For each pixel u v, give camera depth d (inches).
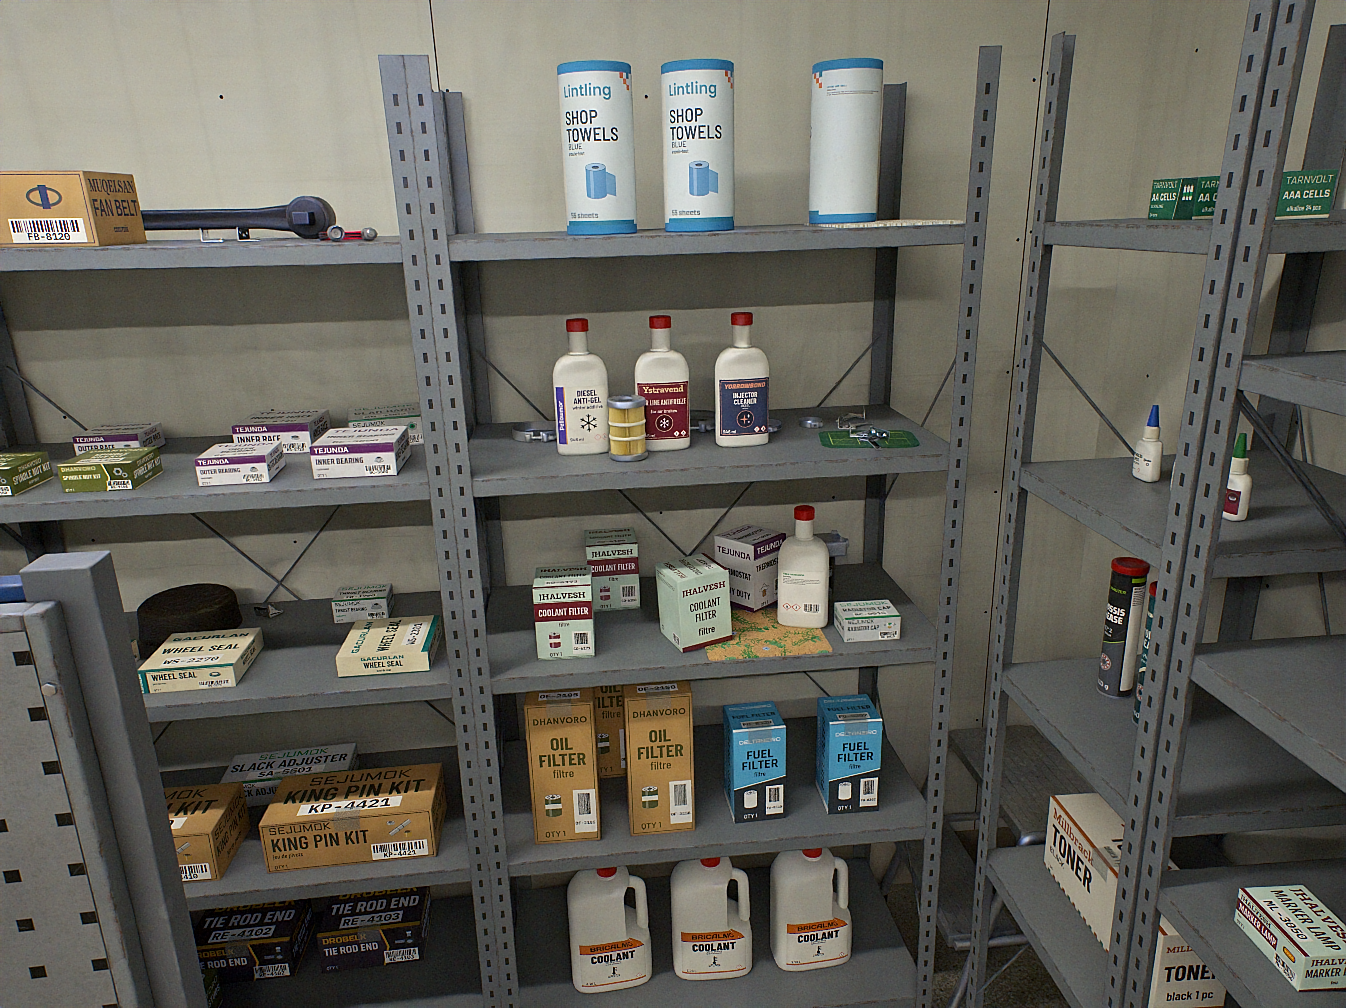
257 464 62.54
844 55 74.36
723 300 79.15
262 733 86.81
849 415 77.14
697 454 67.20
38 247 57.49
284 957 83.55
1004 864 70.48
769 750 74.04
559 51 72.13
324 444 63.41
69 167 71.17
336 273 75.29
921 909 77.21
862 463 64.99
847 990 80.88
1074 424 85.96
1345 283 58.71
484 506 81.52
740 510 85.09
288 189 73.09
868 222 66.34
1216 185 50.46
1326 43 56.69
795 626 73.45
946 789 96.79
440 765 77.15
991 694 67.87
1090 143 78.47
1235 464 49.97
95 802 24.12
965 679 93.03
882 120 75.30
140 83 69.98
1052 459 86.79
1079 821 65.83
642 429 65.66
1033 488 60.01
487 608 81.55
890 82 75.33
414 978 83.50
